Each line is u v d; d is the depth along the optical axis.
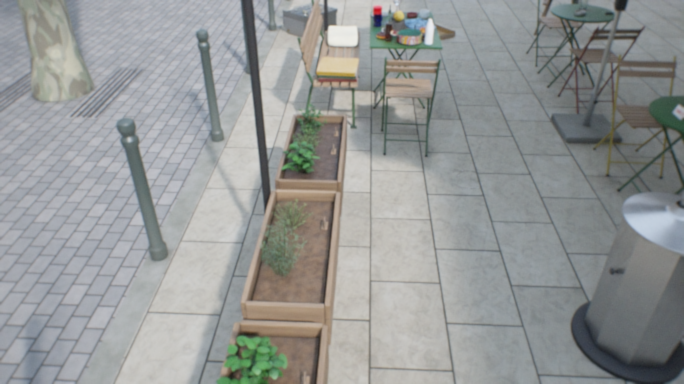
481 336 2.754
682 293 2.266
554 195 3.816
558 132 4.611
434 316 2.870
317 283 2.277
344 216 3.614
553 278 3.112
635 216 2.309
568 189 3.879
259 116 2.569
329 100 5.169
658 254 2.217
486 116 4.869
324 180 2.854
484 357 2.645
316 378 1.910
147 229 3.120
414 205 3.718
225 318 2.862
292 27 6.709
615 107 3.943
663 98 3.499
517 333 2.770
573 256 3.270
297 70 5.815
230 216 3.618
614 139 4.400
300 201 2.780
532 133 4.592
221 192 3.856
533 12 7.627
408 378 2.546
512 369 2.586
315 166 3.067
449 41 6.596
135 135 2.809
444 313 2.890
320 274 2.323
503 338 2.743
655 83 5.487
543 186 3.912
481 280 3.097
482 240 3.401
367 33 6.866
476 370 2.581
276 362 1.768
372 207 3.698
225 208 3.694
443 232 3.469
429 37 4.348
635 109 3.922
